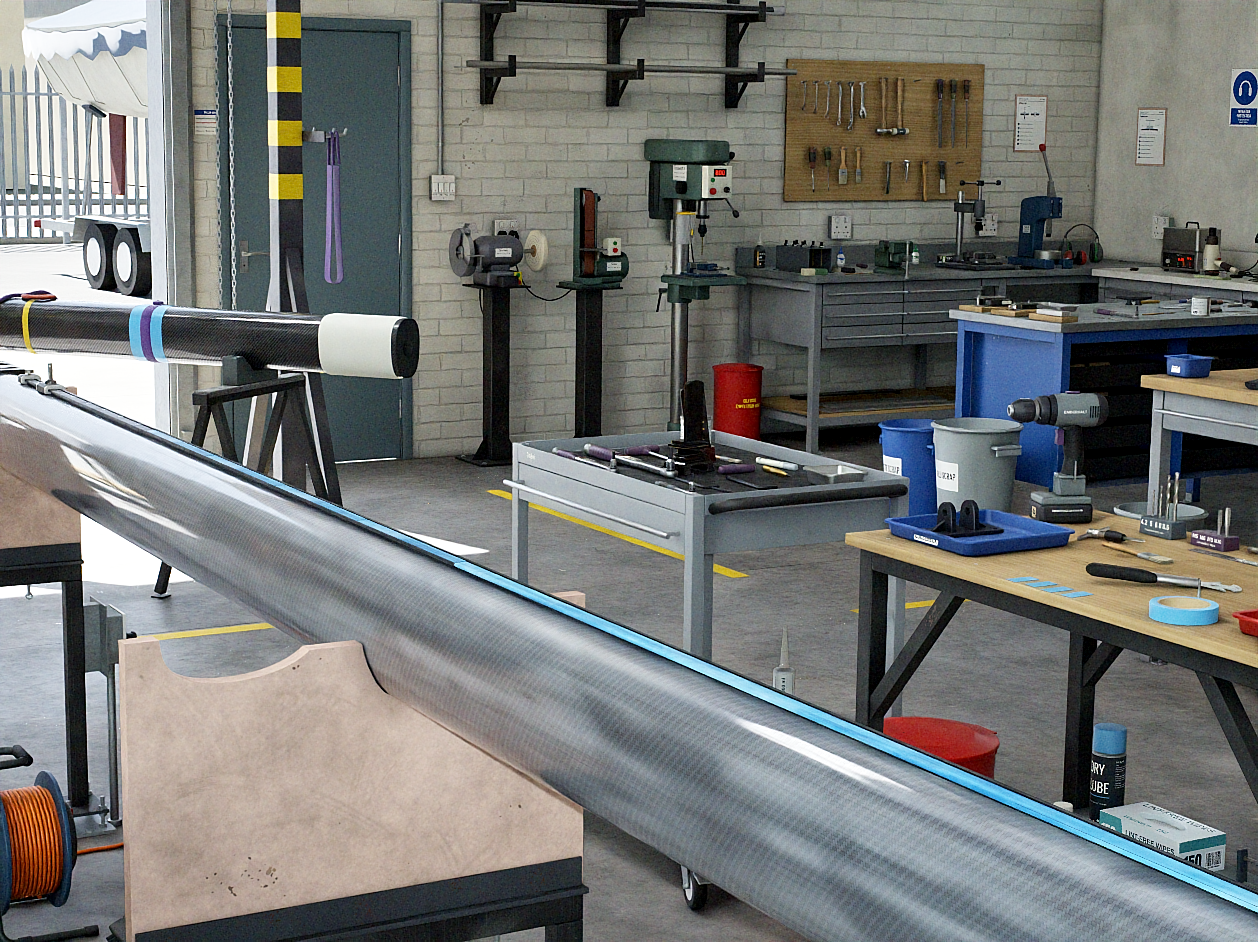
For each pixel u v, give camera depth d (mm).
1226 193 11716
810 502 4535
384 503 9479
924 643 3951
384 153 10425
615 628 2266
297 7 8189
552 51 10782
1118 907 1560
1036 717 6194
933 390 12095
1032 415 4185
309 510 2981
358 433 10569
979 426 8711
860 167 11764
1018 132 12278
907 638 7122
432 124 10523
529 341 10952
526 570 5219
